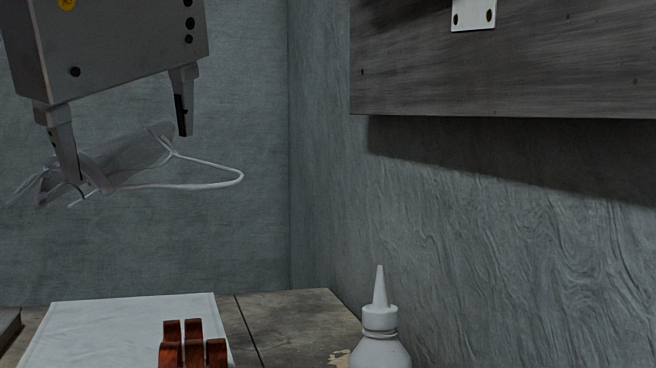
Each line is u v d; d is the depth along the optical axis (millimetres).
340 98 1090
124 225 1540
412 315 804
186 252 1559
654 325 406
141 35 462
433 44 635
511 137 564
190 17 491
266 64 1522
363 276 996
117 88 1502
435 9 628
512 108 497
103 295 1556
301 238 1433
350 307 1072
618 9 380
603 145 448
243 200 1555
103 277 1551
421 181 762
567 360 496
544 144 516
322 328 973
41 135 1502
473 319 645
